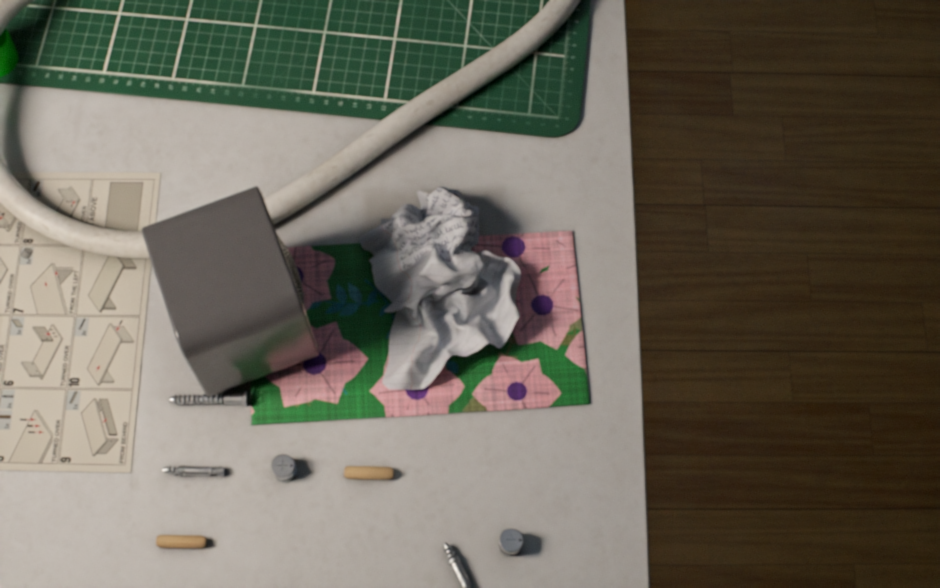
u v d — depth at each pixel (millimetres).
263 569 878
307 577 876
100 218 971
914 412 1745
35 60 1018
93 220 970
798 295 1806
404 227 936
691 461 1720
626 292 952
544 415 918
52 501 893
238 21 1031
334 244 963
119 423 914
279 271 850
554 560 881
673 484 1709
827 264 1823
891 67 1941
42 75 1013
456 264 926
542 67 1017
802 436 1733
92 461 903
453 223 933
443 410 917
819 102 1918
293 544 884
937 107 1916
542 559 881
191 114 1004
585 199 979
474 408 918
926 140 1896
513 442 911
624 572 878
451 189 953
